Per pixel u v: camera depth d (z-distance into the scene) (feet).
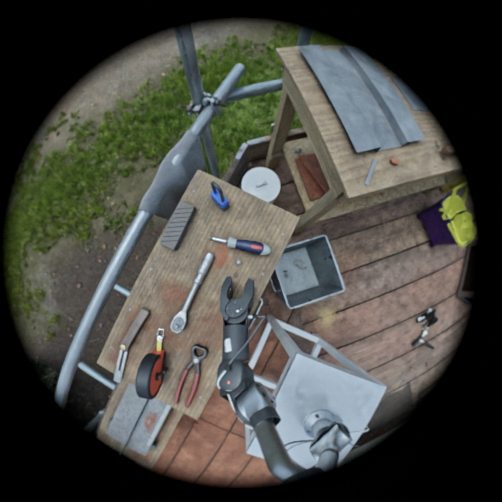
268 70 14.141
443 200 3.670
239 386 1.351
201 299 2.052
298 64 1.998
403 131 1.815
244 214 2.147
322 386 1.983
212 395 4.089
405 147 1.896
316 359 2.092
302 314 4.280
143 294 2.055
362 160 1.873
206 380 1.966
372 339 4.218
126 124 13.523
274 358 4.178
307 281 4.338
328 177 2.222
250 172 3.615
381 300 4.310
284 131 3.327
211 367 1.981
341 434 1.546
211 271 2.082
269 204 2.159
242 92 2.635
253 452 1.902
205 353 1.942
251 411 1.208
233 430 4.004
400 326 4.245
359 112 1.830
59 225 12.782
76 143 13.440
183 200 2.161
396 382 4.105
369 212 4.521
